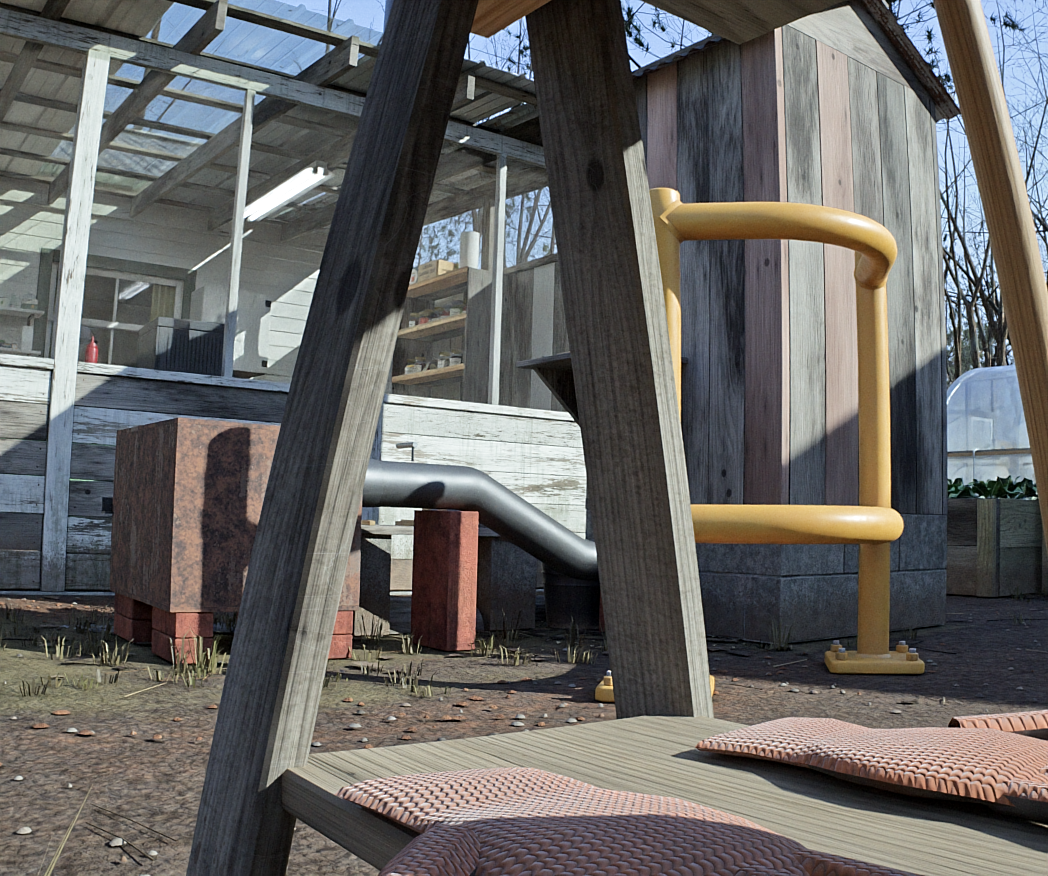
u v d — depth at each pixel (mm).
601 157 534
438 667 2420
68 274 3813
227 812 406
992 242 661
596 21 523
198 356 4339
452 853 251
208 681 2048
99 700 1764
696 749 453
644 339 526
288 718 397
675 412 534
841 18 3392
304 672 402
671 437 531
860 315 2552
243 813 394
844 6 3410
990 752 361
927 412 3532
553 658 2643
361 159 483
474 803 320
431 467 2769
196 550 2262
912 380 3486
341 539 416
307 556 409
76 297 3829
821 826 331
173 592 2223
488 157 5581
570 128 550
